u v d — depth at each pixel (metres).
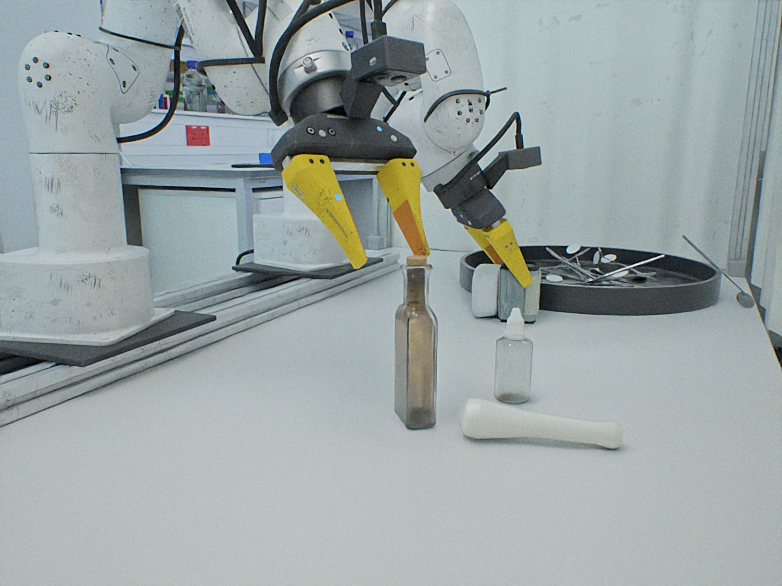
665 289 0.869
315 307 0.909
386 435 0.503
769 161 1.048
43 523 0.383
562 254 1.247
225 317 0.754
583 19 1.228
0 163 1.881
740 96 1.150
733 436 0.504
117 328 0.631
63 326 0.611
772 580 0.335
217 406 0.558
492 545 0.364
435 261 1.287
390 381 0.620
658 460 0.465
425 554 0.355
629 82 1.219
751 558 0.353
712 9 1.143
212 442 0.490
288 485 0.428
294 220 0.984
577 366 0.666
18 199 1.943
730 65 1.144
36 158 0.603
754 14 1.117
